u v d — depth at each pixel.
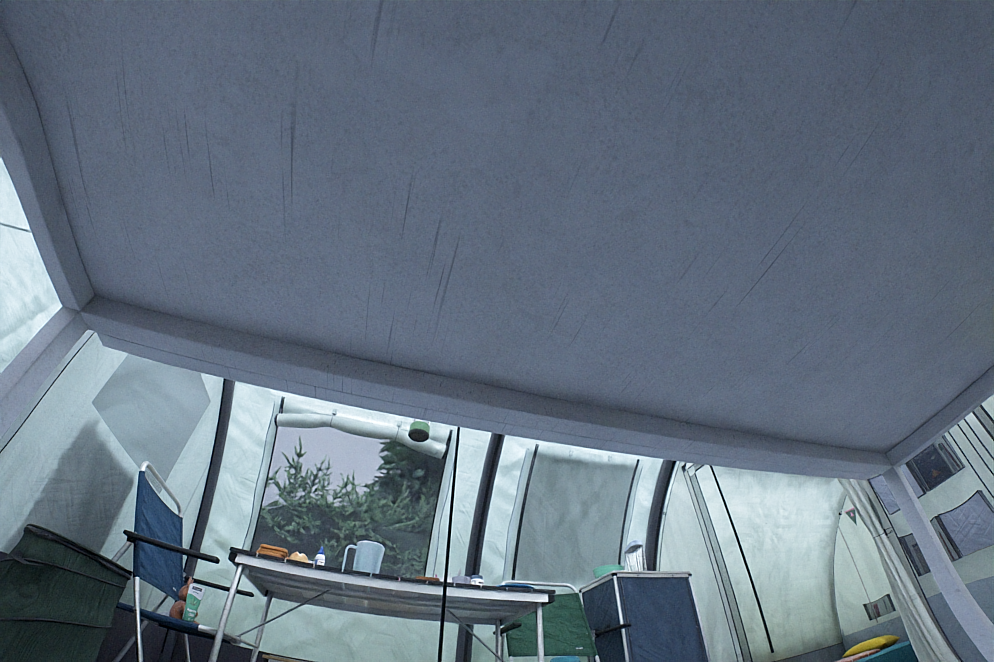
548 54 0.281
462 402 0.522
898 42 0.241
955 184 0.322
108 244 0.385
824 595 2.925
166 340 0.445
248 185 0.350
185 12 0.240
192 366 0.490
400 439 2.376
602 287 0.435
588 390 0.561
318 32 0.265
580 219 0.379
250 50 0.269
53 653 0.560
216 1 0.239
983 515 0.932
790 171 0.337
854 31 0.244
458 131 0.322
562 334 0.485
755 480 2.920
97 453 1.150
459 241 0.396
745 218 0.373
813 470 0.710
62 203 0.340
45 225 0.322
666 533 2.732
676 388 0.560
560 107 0.308
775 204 0.361
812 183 0.343
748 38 0.263
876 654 1.914
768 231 0.382
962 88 0.255
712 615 2.104
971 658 0.868
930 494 1.176
